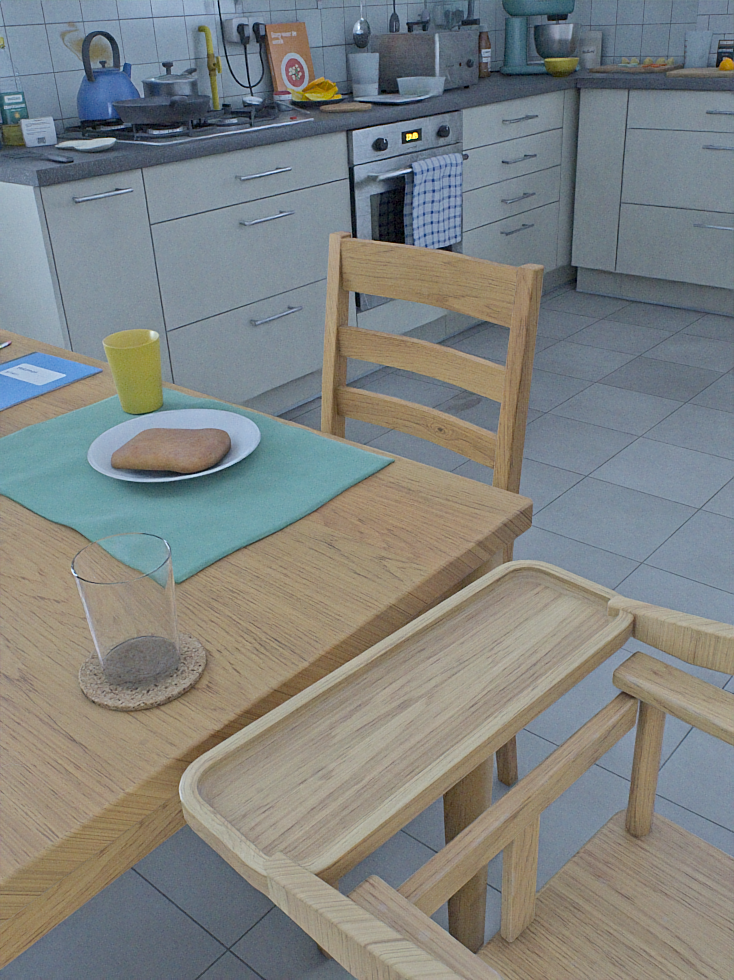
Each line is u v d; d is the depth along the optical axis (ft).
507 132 11.808
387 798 2.049
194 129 8.394
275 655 2.489
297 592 2.752
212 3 10.231
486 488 3.278
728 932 2.388
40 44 8.908
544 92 12.018
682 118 11.891
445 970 1.549
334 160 9.631
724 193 11.902
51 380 4.433
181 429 3.649
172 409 4.050
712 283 12.445
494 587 2.736
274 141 8.827
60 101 9.216
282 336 9.752
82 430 3.896
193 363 8.940
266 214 9.129
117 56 8.956
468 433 4.484
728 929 2.395
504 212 12.241
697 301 12.896
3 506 3.330
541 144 12.470
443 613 2.595
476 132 11.321
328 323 4.935
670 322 12.545
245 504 3.245
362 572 2.832
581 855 2.625
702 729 2.322
